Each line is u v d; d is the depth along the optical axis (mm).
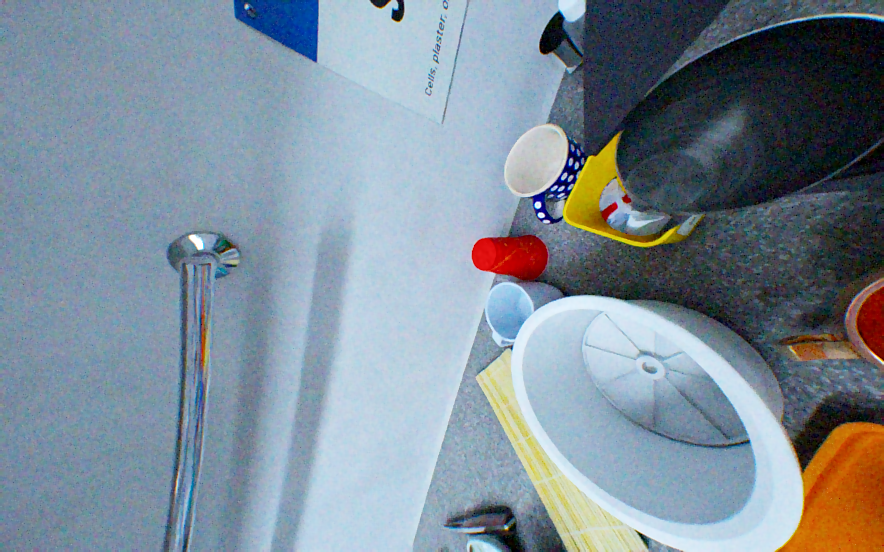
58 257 215
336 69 256
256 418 345
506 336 366
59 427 253
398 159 322
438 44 300
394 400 486
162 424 291
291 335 329
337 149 281
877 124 66
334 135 275
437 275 431
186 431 235
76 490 278
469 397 547
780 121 86
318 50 245
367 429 473
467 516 547
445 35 301
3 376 227
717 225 277
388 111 296
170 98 212
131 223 224
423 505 670
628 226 140
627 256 331
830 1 250
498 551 430
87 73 194
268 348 319
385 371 445
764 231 258
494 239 370
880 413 226
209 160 233
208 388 235
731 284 270
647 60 52
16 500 261
